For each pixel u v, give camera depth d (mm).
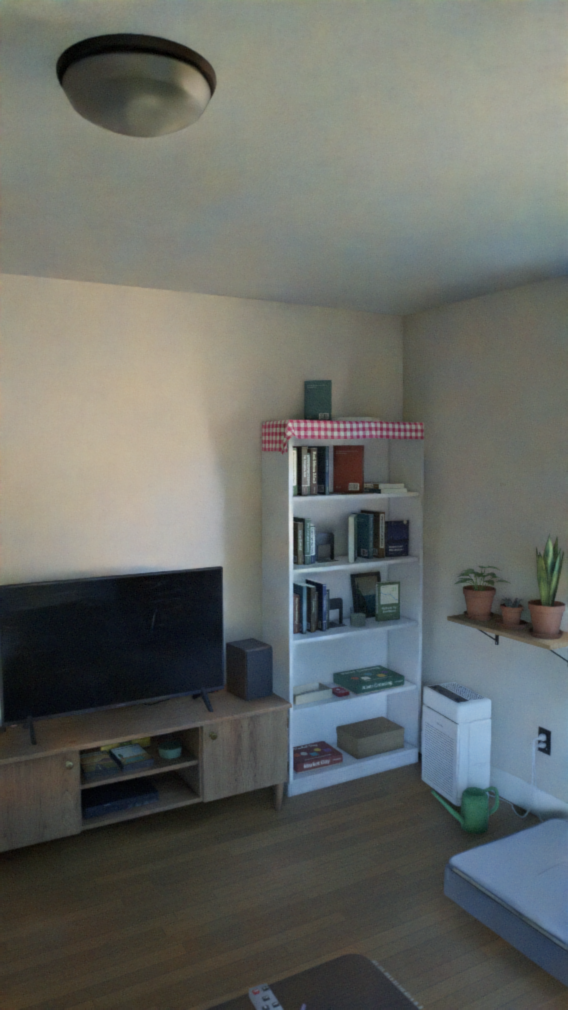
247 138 1684
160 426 3322
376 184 1984
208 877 2781
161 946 2379
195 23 1215
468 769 3318
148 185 1983
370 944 2385
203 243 2554
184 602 3161
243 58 1330
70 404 3120
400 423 3610
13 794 2693
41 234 2424
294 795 3457
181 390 3361
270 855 2936
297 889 2701
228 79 1408
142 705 3232
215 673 3253
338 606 3711
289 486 3328
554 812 3138
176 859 2907
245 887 2715
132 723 3017
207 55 1319
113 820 2909
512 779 3350
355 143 1714
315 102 1506
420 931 2449
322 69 1371
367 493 3588
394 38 1263
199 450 3422
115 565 3257
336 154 1779
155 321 3282
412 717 3823
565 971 2166
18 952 2340
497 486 3398
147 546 3325
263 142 1707
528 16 1190
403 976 2231
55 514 3115
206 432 3434
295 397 3657
